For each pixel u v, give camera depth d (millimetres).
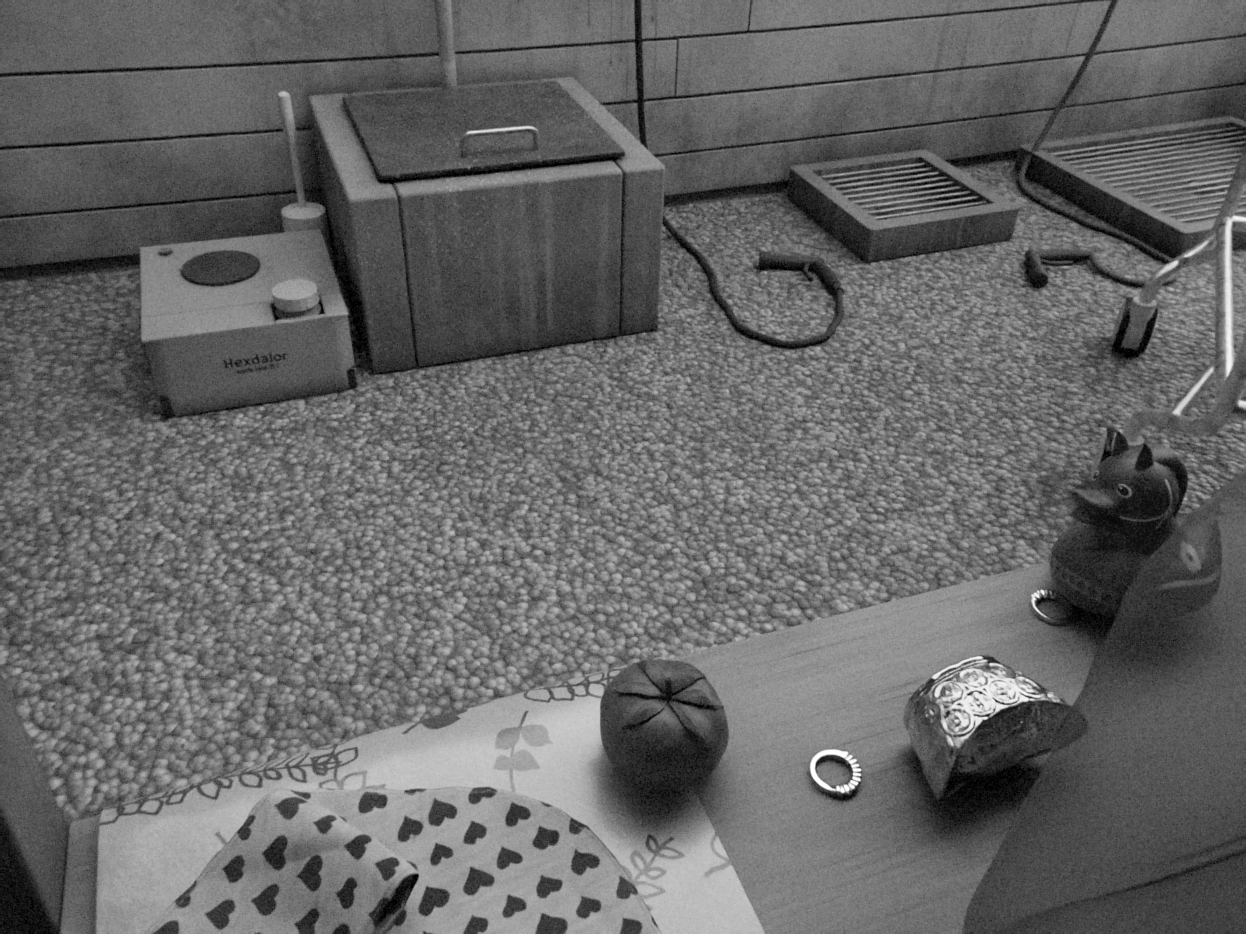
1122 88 3106
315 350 1952
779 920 428
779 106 2741
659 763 449
